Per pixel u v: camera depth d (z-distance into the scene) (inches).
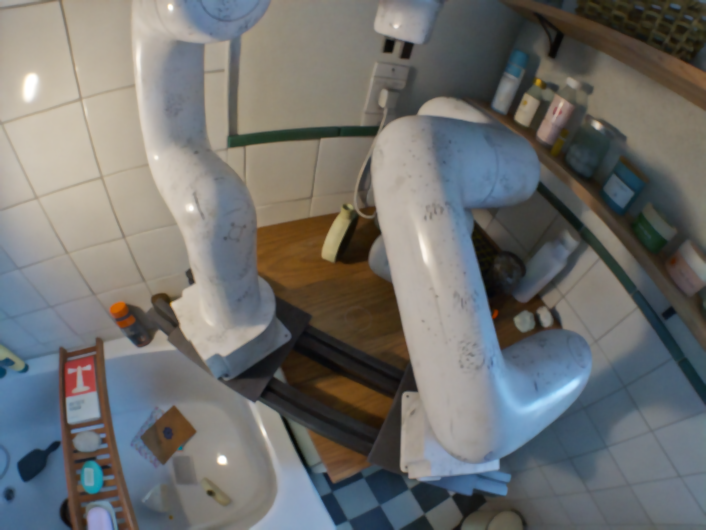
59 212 14.84
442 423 6.66
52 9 6.81
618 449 18.17
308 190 26.21
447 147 7.38
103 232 18.38
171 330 16.83
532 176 9.08
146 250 22.02
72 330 22.83
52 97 9.82
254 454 35.27
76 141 12.63
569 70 18.02
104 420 19.87
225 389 36.86
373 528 34.33
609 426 19.56
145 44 7.04
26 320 18.17
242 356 15.06
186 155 10.36
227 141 19.41
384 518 35.75
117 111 13.14
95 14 8.29
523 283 25.21
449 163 7.24
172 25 4.70
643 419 16.12
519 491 31.35
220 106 16.87
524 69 19.94
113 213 17.90
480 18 18.62
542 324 24.27
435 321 6.74
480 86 25.07
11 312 16.50
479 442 5.90
